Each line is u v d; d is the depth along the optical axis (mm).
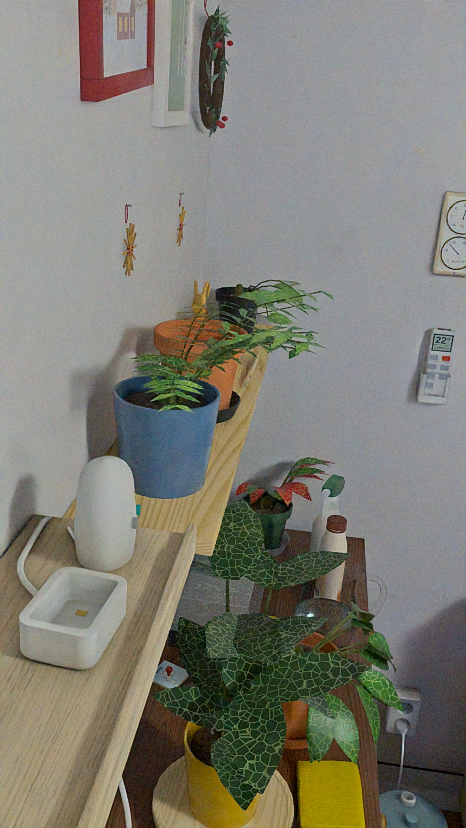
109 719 529
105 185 907
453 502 1842
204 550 857
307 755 1240
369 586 1948
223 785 932
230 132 1616
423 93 1546
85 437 941
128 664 582
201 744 1081
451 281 1666
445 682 2019
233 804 1051
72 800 467
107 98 812
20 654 584
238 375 1375
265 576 1096
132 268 1049
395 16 1505
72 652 563
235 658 1033
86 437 945
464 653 1982
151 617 636
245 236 1686
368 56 1535
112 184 935
